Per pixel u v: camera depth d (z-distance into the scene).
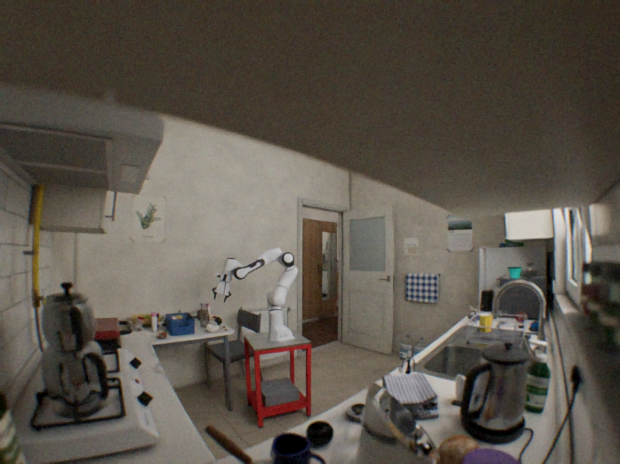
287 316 3.007
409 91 0.129
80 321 0.383
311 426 0.543
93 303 1.682
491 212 0.504
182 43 0.089
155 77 0.109
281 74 0.119
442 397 0.673
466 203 0.426
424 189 0.347
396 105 0.146
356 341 3.540
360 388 2.308
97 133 0.395
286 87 0.131
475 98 0.126
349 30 0.088
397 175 0.290
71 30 0.063
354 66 0.112
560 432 0.304
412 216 3.213
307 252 5.019
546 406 0.491
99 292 1.727
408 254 3.230
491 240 2.451
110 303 1.784
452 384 0.745
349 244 3.751
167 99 0.131
